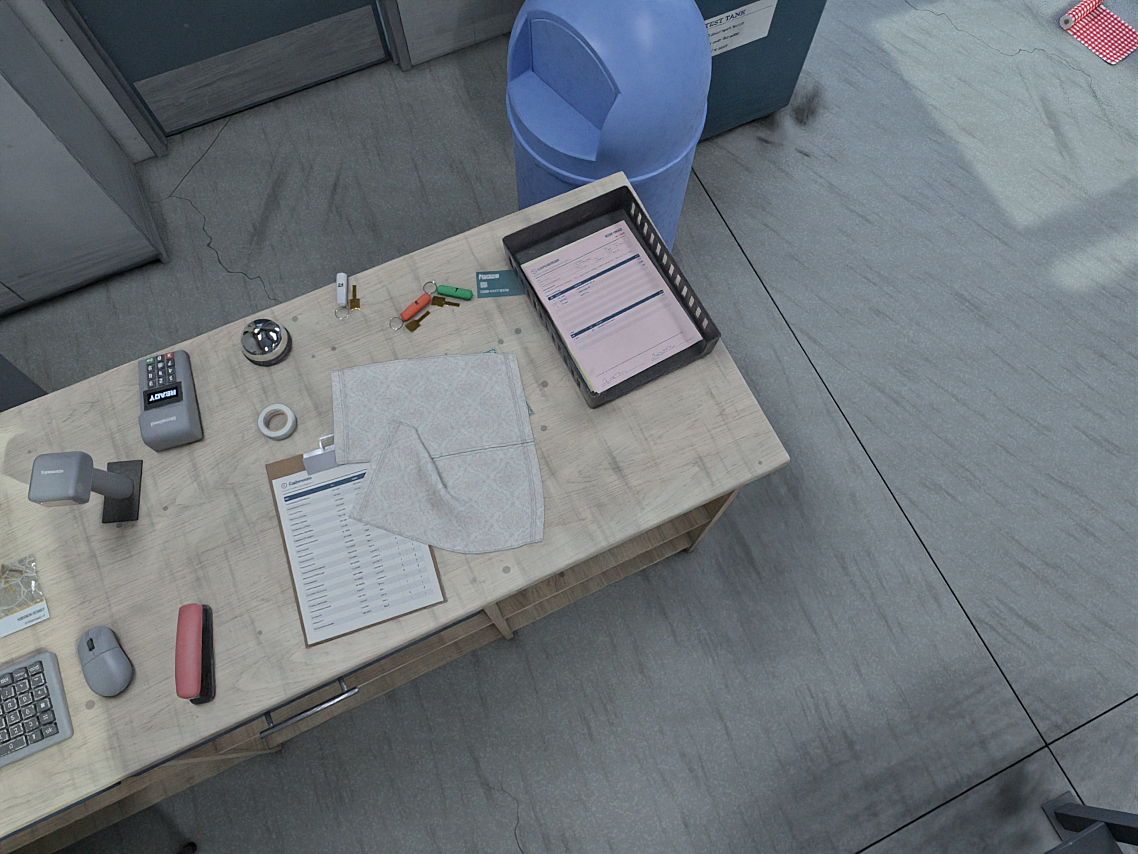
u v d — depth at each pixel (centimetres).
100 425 138.3
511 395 141.4
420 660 211.9
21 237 222.5
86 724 123.1
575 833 208.8
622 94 164.7
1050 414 249.5
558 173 184.6
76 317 251.9
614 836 208.8
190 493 134.9
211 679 124.9
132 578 130.2
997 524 237.9
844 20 297.7
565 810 210.5
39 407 139.1
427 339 145.0
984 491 241.0
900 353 254.9
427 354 144.1
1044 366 254.7
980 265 265.9
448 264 150.0
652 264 150.1
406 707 217.6
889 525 237.0
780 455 139.6
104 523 133.0
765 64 252.3
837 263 264.8
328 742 214.3
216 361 142.6
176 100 262.1
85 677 122.5
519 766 213.6
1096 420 249.2
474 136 277.3
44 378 245.2
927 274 264.3
